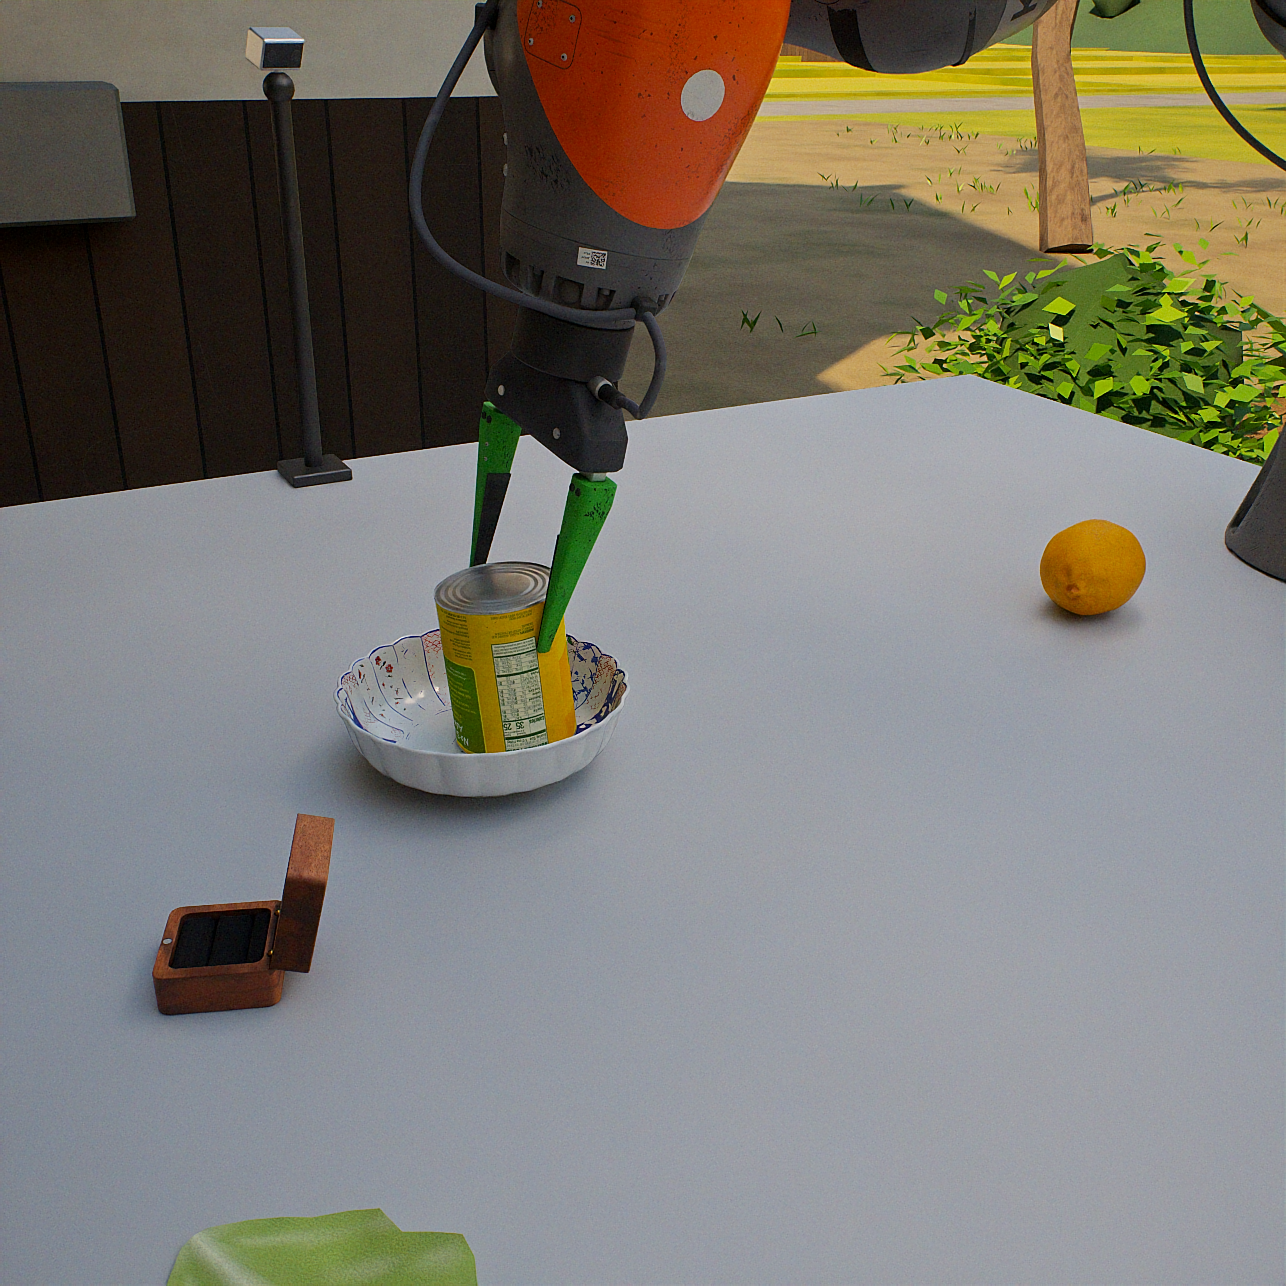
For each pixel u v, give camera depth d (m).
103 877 0.727
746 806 0.800
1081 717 0.908
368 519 1.247
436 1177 0.542
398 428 3.362
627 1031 0.621
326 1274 0.492
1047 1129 0.569
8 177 2.629
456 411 3.420
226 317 3.062
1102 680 0.959
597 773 0.833
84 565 1.135
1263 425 4.108
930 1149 0.558
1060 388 3.384
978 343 3.817
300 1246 0.504
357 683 0.842
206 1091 0.583
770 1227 0.521
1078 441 1.508
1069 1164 0.552
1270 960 0.674
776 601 1.083
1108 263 3.515
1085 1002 0.643
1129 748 0.870
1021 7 0.704
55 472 3.008
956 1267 0.505
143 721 0.887
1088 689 0.946
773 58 0.648
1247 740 0.881
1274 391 4.314
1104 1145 0.561
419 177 0.688
